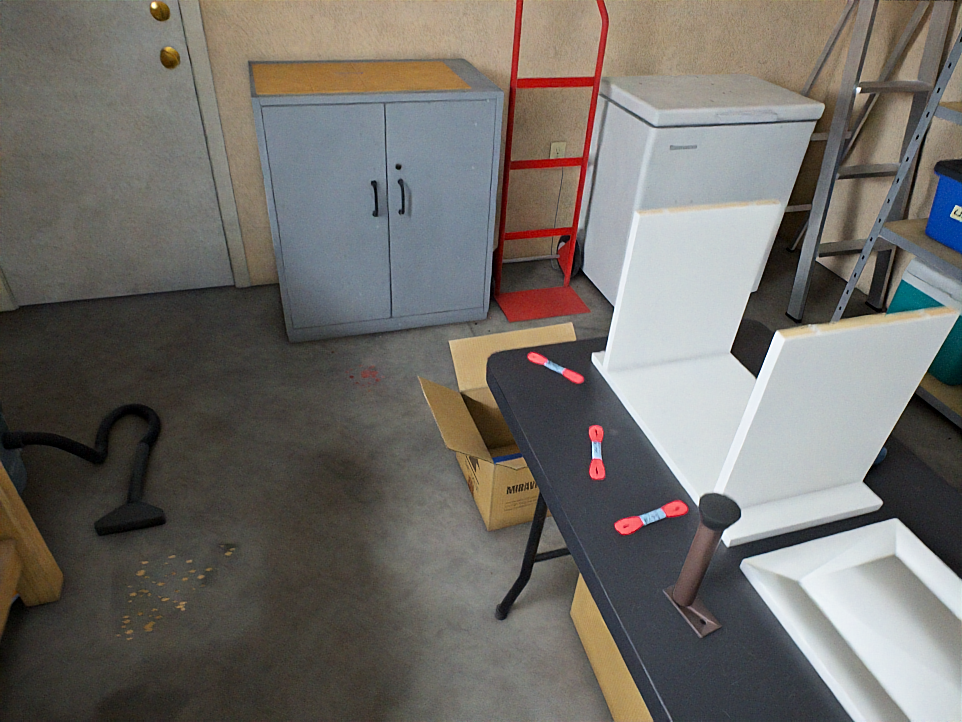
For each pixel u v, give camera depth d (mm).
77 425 2057
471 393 1890
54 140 2265
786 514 913
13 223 2383
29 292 2544
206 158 2445
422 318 2575
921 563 856
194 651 1485
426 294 2514
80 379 2239
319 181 2135
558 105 2725
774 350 743
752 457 846
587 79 2387
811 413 827
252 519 1795
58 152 2290
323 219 2216
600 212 2728
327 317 2446
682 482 969
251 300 2703
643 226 998
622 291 1066
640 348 1153
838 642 758
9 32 2055
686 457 995
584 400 1119
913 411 2329
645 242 1017
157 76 2243
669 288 1089
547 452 1012
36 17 2053
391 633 1545
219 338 2474
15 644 1478
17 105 2174
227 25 2215
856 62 2367
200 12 2162
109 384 2225
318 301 2395
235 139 2435
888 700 706
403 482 1933
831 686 727
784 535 903
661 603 807
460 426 1695
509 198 2914
